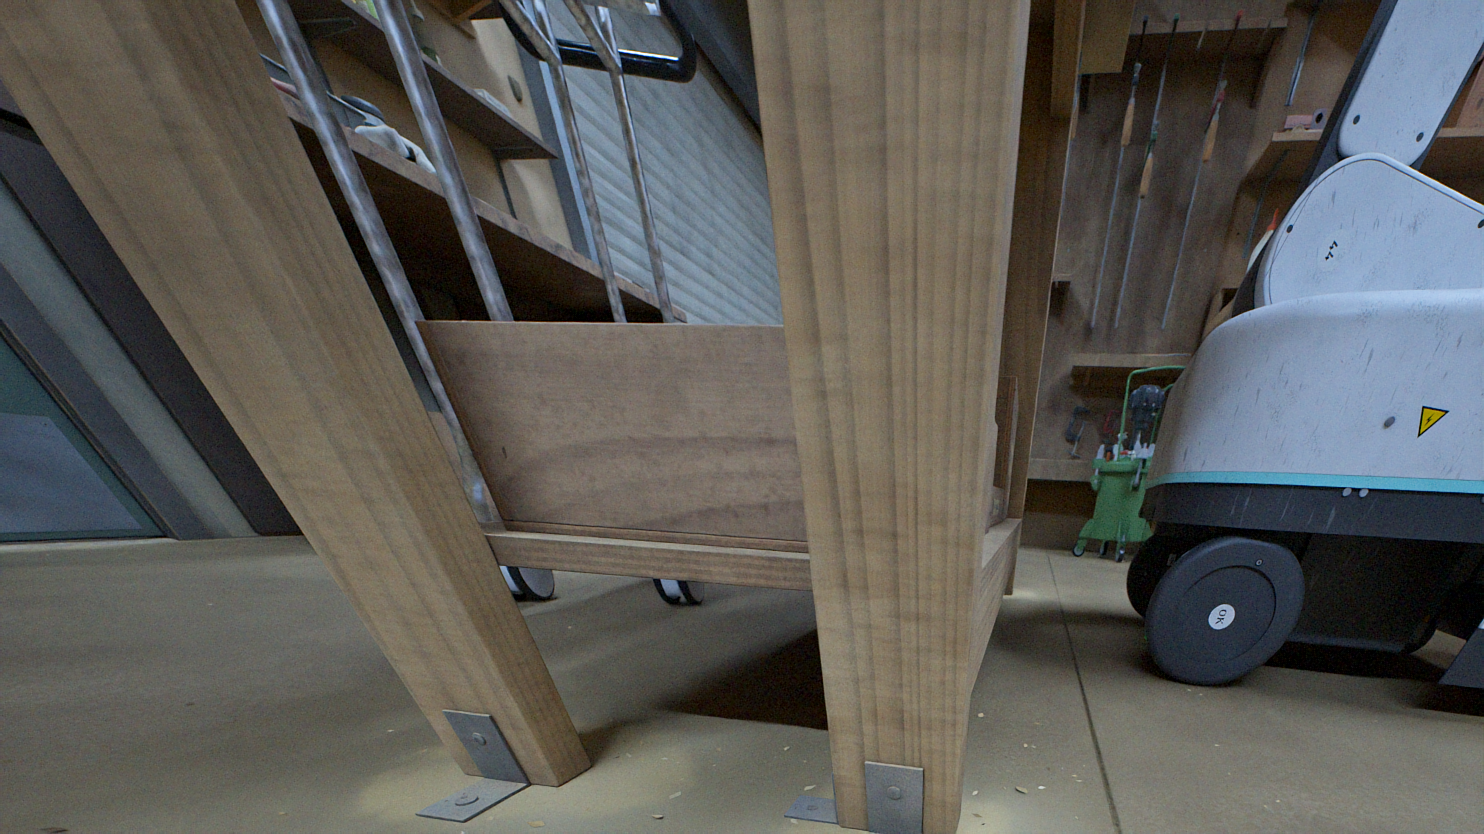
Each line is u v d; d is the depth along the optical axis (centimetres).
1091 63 78.9
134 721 42.1
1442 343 42.2
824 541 22.9
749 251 342.0
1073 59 67.2
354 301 22.5
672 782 37.9
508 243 157.1
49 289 109.5
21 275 106.4
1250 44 159.8
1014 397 76.2
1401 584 62.0
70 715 42.4
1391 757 48.8
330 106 50.5
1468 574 76.3
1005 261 18.0
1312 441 47.8
